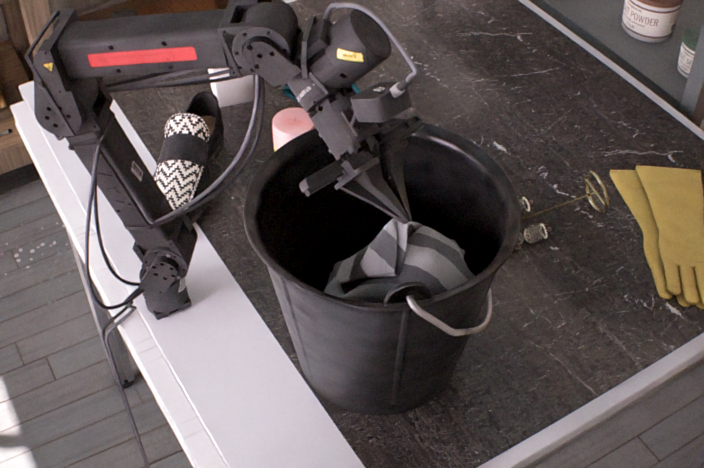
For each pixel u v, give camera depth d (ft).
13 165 8.741
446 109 5.152
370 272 3.237
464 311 3.264
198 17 3.083
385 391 3.546
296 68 3.028
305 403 3.775
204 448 3.631
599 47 5.802
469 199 3.647
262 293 4.191
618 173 4.748
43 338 7.819
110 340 6.986
